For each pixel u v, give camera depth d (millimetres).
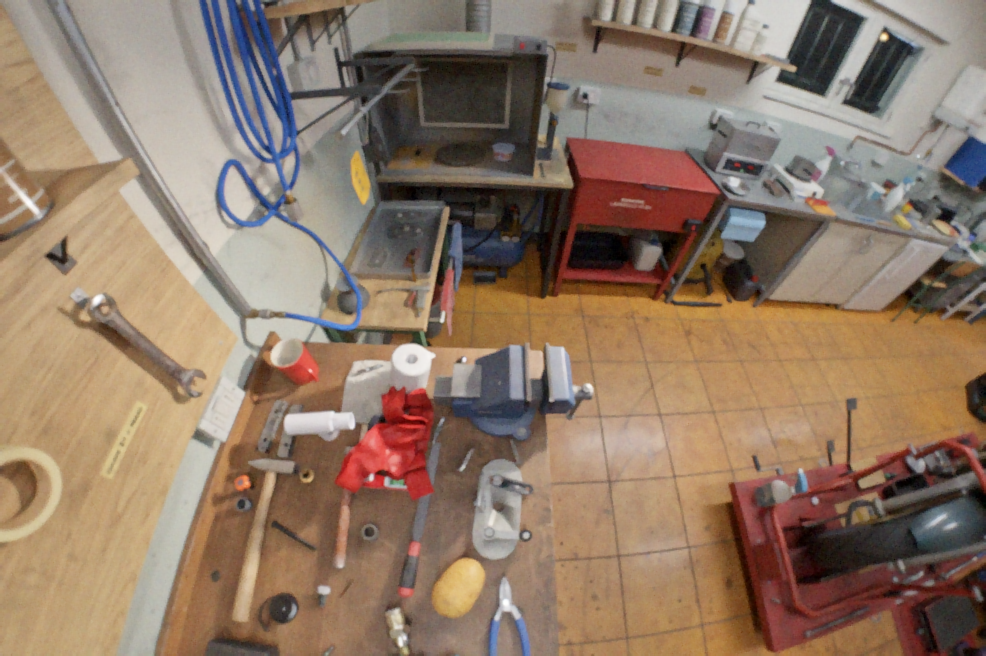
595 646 1005
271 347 761
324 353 792
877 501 876
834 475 1255
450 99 1531
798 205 1559
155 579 373
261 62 615
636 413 1677
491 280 2235
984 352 2083
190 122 465
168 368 421
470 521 578
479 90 1499
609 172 1537
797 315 2215
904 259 1779
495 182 1485
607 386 1775
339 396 722
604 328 2032
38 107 210
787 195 1623
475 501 562
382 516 569
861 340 2088
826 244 1729
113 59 297
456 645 438
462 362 794
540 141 1766
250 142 570
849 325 2185
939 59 1186
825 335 2100
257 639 400
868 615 846
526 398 579
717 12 1273
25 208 177
